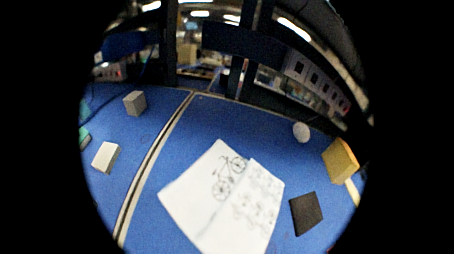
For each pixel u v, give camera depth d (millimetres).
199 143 227
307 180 201
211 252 79
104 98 243
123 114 220
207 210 128
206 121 285
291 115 503
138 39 207
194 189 144
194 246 89
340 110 287
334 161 211
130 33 161
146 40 236
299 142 314
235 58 318
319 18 253
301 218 125
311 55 293
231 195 148
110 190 86
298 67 243
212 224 109
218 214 122
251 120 338
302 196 161
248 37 252
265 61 292
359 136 195
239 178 180
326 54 2676
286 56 253
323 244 74
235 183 172
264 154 243
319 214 124
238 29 239
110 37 97
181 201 125
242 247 90
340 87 323
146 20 243
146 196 116
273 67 300
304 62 228
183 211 115
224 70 943
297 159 251
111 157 115
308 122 512
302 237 101
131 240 57
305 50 290
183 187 140
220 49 286
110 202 73
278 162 232
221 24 233
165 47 292
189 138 230
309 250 77
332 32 263
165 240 82
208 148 223
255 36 246
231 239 98
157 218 100
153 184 135
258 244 92
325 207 140
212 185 160
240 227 113
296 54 221
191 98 363
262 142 273
